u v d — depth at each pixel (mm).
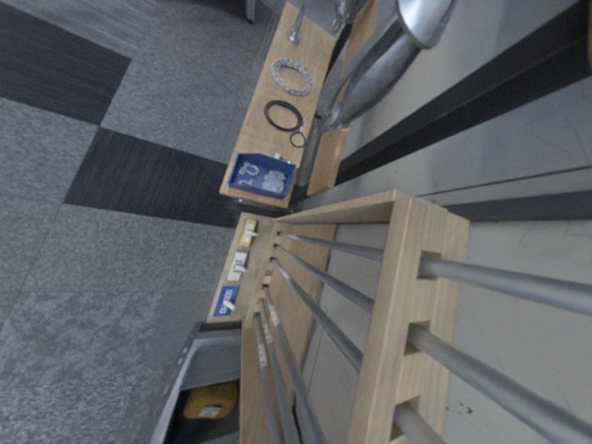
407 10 92
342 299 370
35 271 552
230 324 800
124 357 641
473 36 268
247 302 802
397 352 129
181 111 728
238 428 595
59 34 580
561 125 158
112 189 632
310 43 597
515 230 165
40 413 553
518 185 172
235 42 825
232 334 704
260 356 485
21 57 545
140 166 667
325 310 416
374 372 124
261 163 496
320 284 442
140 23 673
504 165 187
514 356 144
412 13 92
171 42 715
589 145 141
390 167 354
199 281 748
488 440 144
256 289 721
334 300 395
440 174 251
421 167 284
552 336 131
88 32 610
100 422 611
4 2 532
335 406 302
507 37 222
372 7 309
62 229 578
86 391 597
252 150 507
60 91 580
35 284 551
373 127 462
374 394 119
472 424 154
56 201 573
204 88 766
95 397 607
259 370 506
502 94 103
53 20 575
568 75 88
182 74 731
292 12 569
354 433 124
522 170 173
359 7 330
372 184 392
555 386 124
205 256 760
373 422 117
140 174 667
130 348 648
